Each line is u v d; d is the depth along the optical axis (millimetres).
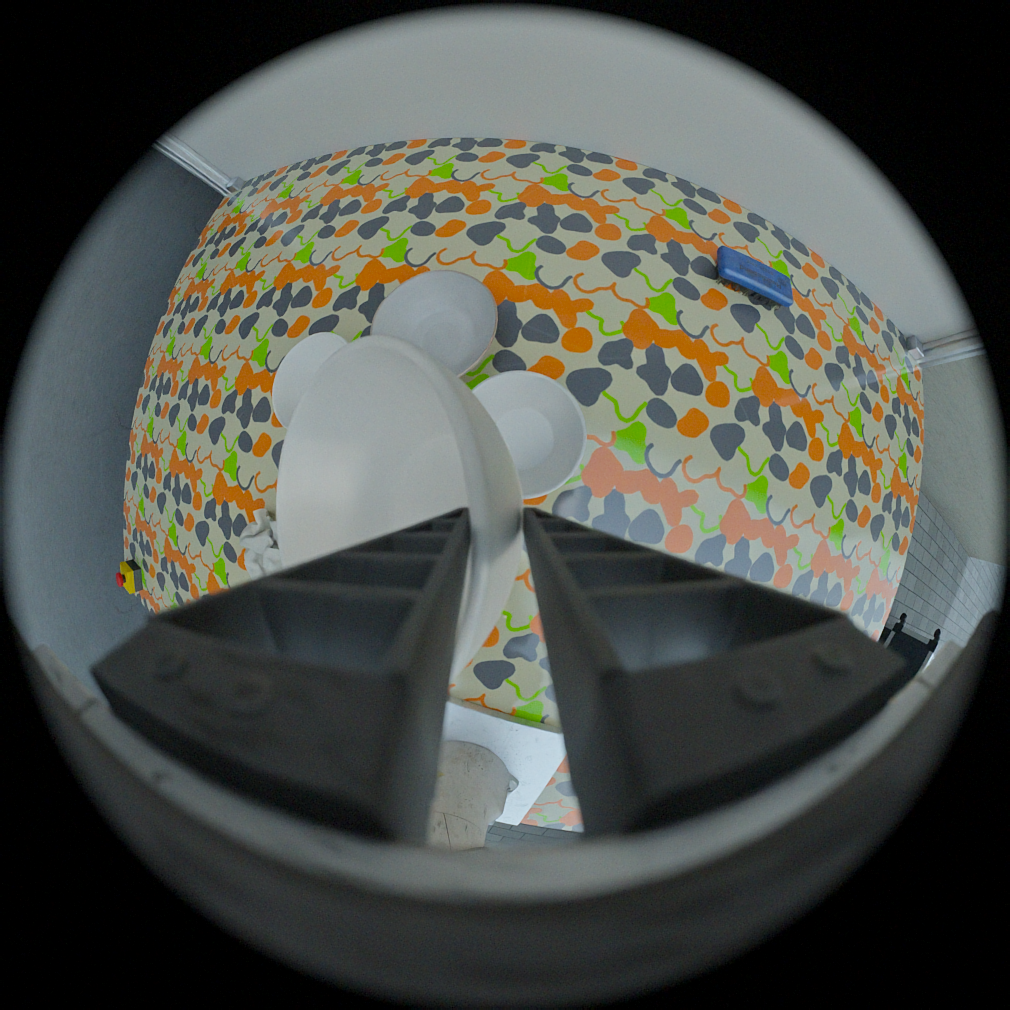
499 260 408
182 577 530
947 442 503
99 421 558
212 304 467
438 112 309
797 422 380
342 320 439
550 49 138
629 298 394
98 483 614
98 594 641
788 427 383
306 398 139
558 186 382
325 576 54
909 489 345
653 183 361
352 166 408
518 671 457
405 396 146
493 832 1430
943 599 937
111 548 717
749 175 259
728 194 331
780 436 386
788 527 396
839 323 343
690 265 376
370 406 154
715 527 410
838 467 374
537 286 407
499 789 410
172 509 518
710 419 398
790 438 384
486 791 388
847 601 387
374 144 396
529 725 448
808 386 370
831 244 277
